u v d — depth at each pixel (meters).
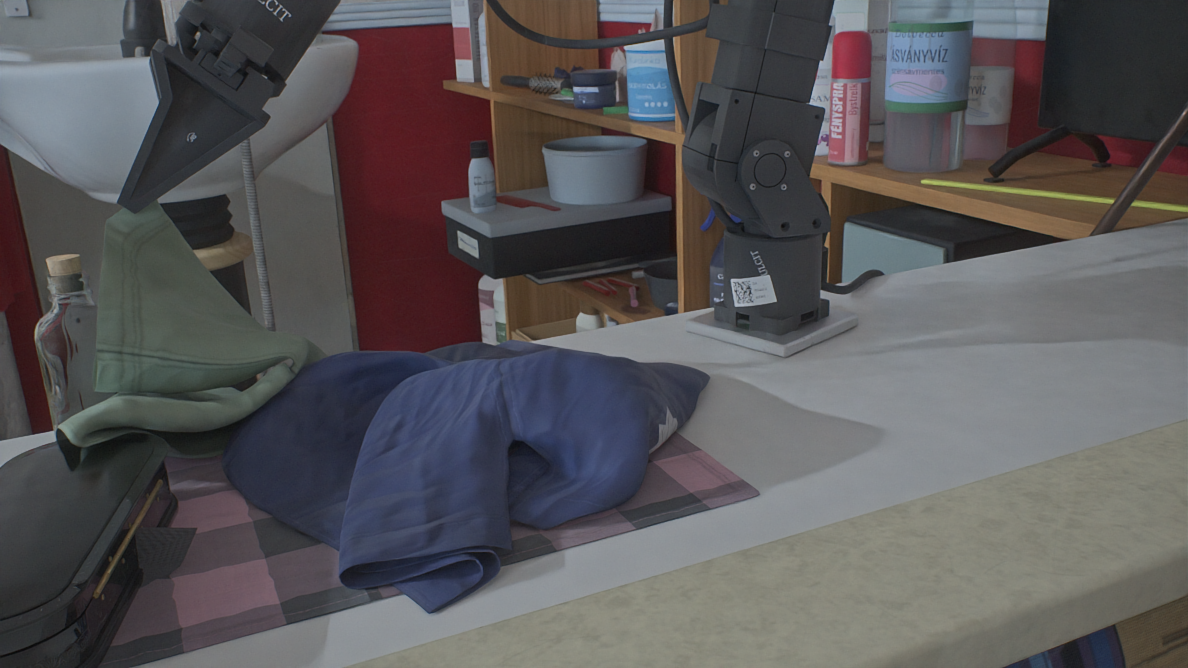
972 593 0.355
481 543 0.417
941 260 1.107
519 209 2.060
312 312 2.553
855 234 1.221
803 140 0.618
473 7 2.401
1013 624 0.346
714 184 0.618
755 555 0.384
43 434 0.573
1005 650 0.348
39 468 0.446
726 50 0.628
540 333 2.402
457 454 0.464
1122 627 0.385
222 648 0.379
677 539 0.439
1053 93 1.115
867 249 1.207
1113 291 0.734
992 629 0.342
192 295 0.569
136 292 0.520
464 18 2.409
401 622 0.390
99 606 0.379
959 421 0.538
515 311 2.383
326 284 2.554
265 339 0.544
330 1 0.544
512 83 2.167
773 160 0.608
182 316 0.533
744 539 0.436
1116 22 1.033
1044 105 1.129
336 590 0.411
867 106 1.211
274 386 0.528
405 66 2.528
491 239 1.966
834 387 0.589
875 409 0.557
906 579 0.365
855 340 0.661
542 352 0.493
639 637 0.340
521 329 2.378
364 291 2.637
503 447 0.475
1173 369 0.593
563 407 0.475
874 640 0.333
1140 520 0.396
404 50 2.517
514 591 0.407
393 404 0.522
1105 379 0.583
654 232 2.122
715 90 0.625
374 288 2.646
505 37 2.201
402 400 0.521
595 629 0.345
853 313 0.685
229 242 1.630
